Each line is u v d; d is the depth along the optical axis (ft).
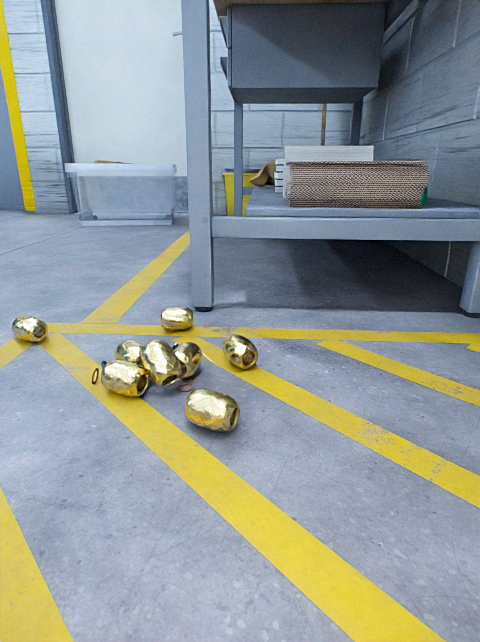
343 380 1.970
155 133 8.489
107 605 0.953
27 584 0.998
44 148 8.437
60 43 8.019
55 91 8.040
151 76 8.130
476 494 1.281
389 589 0.993
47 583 1.003
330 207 2.824
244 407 1.743
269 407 1.744
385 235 2.651
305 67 5.100
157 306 3.004
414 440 1.537
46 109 8.163
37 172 8.594
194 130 2.477
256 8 4.916
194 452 1.463
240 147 6.744
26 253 4.816
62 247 5.186
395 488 1.306
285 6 4.893
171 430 1.585
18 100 8.134
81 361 2.144
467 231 2.615
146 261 4.439
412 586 1.000
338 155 3.519
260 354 2.240
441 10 4.007
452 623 0.919
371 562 1.060
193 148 2.512
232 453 1.462
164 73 8.100
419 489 1.303
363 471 1.379
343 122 7.951
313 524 1.173
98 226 7.037
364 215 2.713
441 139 3.953
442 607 0.952
